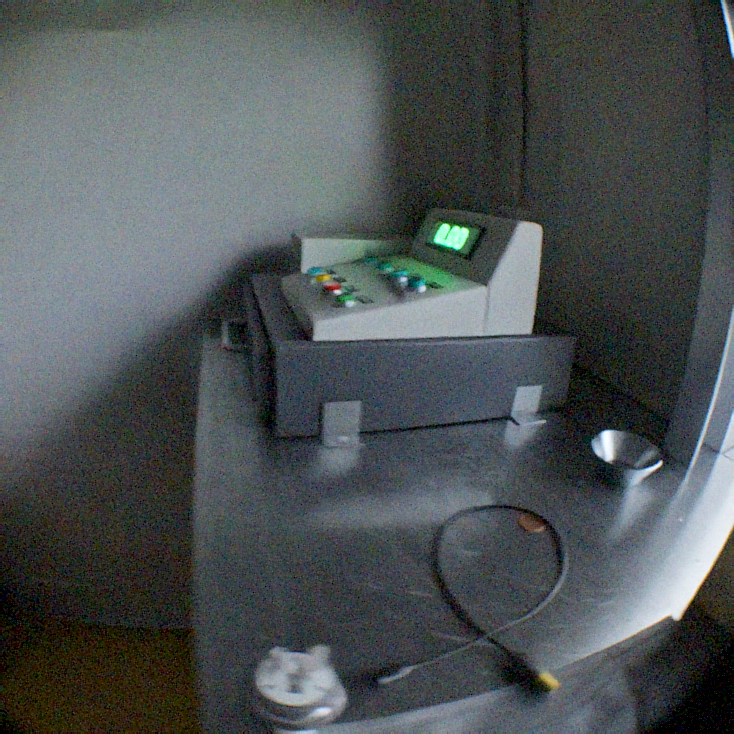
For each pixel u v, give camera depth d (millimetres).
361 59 886
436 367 506
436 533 348
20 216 822
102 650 1014
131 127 831
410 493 403
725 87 302
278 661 155
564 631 231
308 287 616
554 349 537
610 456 434
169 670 1002
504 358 523
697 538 288
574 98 675
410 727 175
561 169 746
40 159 800
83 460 997
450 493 402
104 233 878
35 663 875
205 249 934
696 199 458
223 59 830
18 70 725
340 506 383
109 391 968
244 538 336
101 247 884
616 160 605
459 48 915
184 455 1046
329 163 937
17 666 834
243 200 923
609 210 638
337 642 242
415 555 323
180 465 1051
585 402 587
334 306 513
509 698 186
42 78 748
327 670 160
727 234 349
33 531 1017
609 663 192
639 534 314
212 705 186
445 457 463
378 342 488
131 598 1117
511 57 837
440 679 209
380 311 486
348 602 277
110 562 1089
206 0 781
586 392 621
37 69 738
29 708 703
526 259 506
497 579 291
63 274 879
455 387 519
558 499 381
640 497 366
